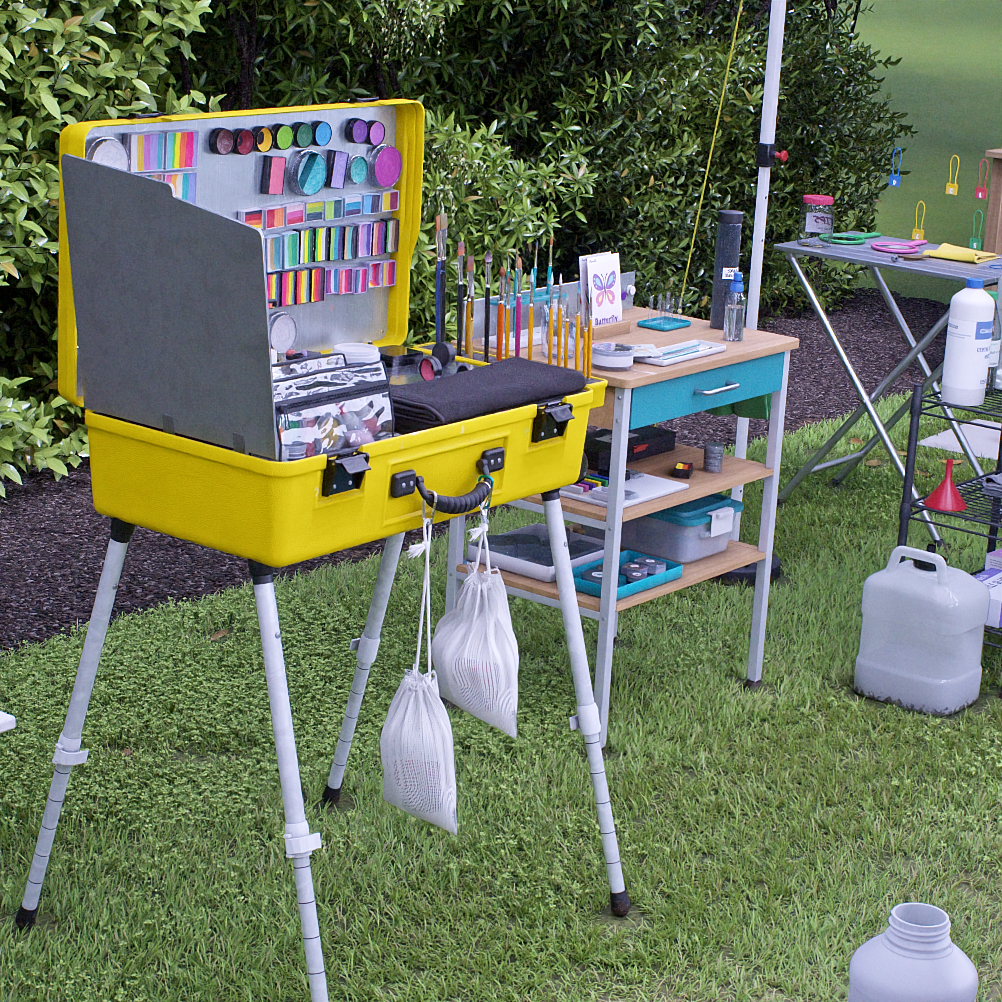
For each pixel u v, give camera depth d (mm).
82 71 5900
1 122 5794
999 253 7676
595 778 3832
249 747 4469
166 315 3238
